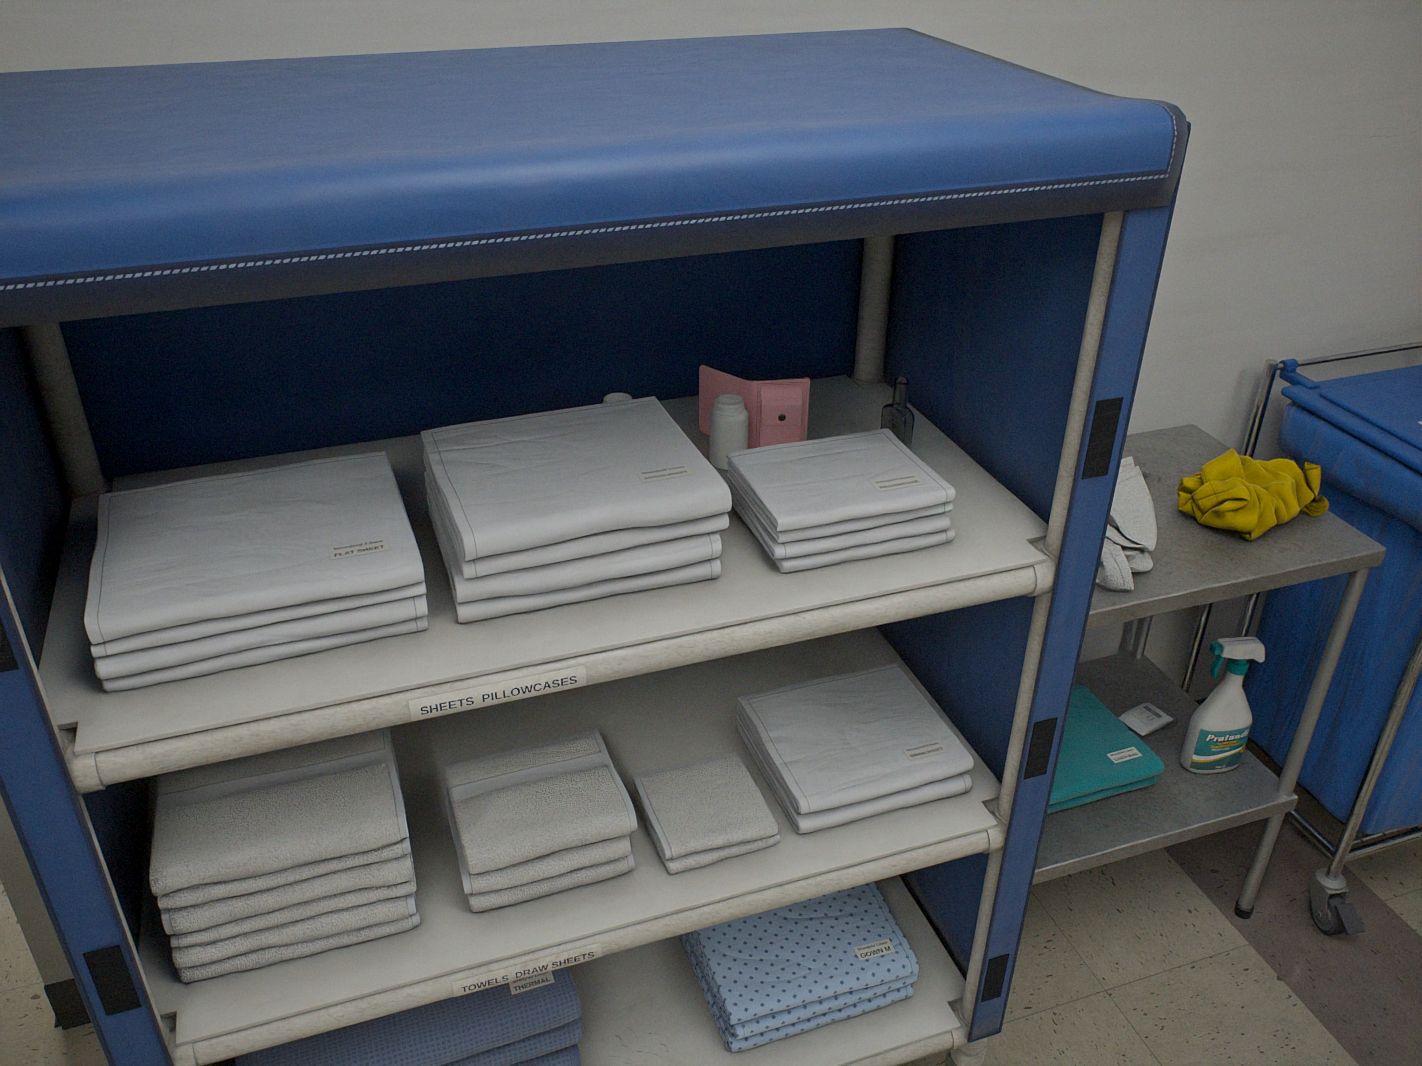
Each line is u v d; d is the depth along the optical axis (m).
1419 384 2.058
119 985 1.168
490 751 1.640
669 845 1.450
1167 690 2.298
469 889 1.368
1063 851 1.943
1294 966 2.119
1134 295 1.165
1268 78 1.865
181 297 0.868
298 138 0.997
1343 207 2.044
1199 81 1.827
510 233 0.921
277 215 0.859
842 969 1.714
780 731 1.605
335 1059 1.463
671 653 1.205
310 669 1.145
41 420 1.398
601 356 1.616
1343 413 1.976
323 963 1.340
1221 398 2.171
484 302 1.527
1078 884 2.275
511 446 1.308
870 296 1.663
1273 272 2.064
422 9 1.423
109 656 1.094
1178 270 1.993
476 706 1.157
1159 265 1.155
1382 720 2.024
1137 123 1.065
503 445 1.310
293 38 1.393
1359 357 2.237
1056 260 1.309
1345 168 2.004
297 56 1.403
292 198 0.860
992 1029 1.744
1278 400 2.222
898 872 1.501
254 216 0.854
